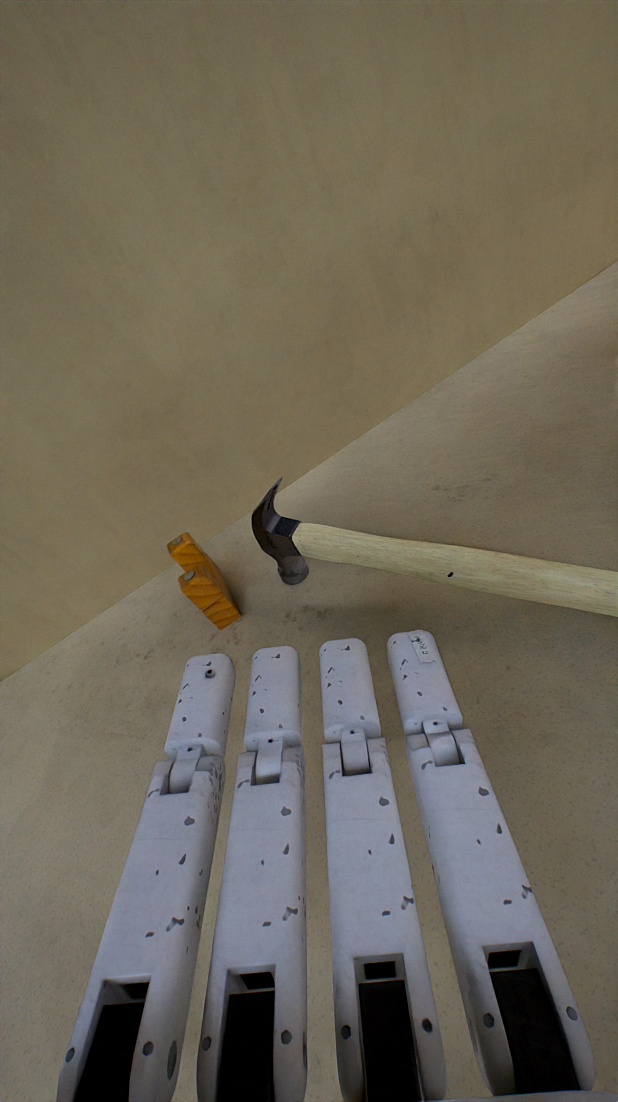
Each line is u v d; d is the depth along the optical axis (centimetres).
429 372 51.8
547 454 37.3
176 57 30.8
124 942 7.4
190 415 43.0
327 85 35.0
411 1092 5.7
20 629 46.6
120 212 33.6
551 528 32.1
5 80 28.2
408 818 23.5
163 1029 6.6
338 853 8.2
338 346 45.7
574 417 39.0
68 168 31.3
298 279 41.0
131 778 32.6
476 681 26.9
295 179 37.1
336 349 45.8
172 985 7.0
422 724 10.7
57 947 26.5
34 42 27.9
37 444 38.9
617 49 42.6
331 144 37.0
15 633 46.6
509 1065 5.9
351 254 41.9
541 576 25.5
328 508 45.0
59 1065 22.5
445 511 37.8
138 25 29.4
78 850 30.4
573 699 24.0
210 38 31.0
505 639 27.9
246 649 36.5
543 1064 5.8
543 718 24.0
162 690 37.4
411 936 7.1
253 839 8.6
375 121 37.4
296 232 39.1
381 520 40.4
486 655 27.7
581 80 42.7
